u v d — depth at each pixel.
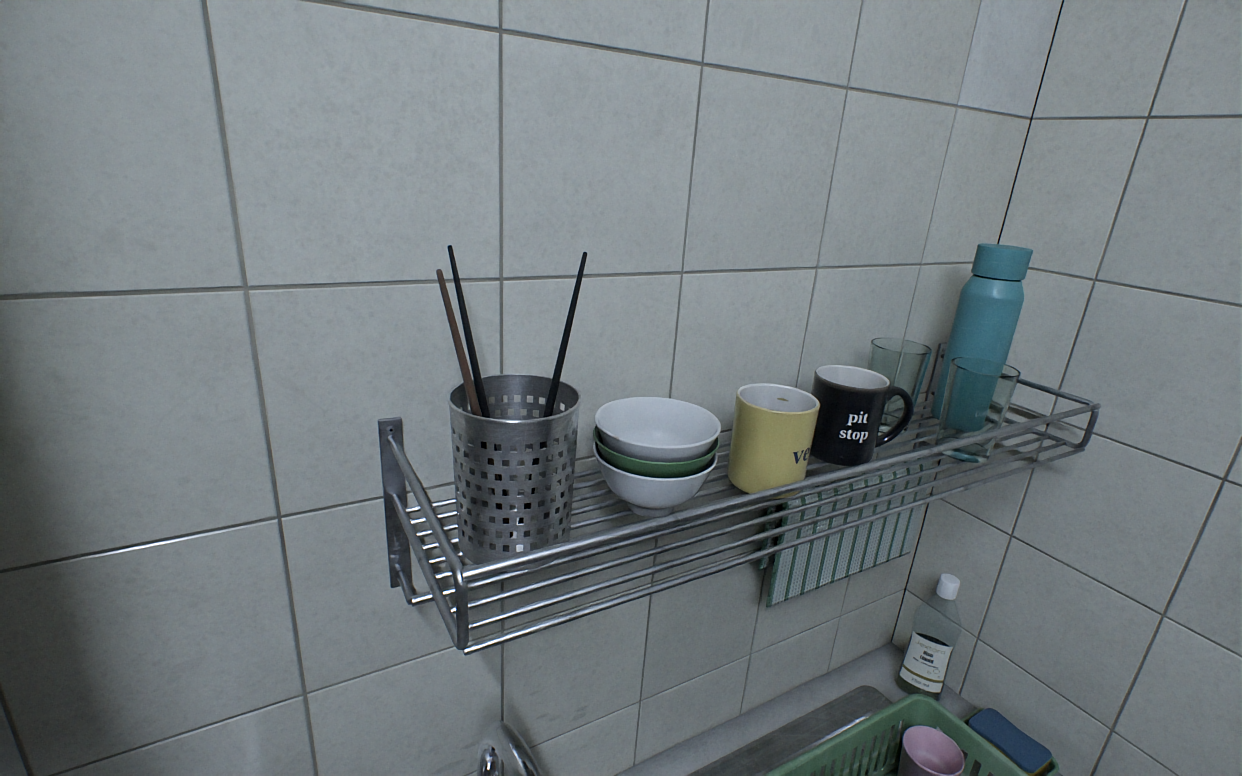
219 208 0.449
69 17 0.380
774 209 0.703
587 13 0.531
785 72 0.650
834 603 1.051
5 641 0.473
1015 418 0.949
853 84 0.700
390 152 0.492
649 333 0.675
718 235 0.677
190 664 0.548
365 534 0.589
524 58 0.518
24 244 0.404
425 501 0.465
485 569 0.398
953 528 1.060
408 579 0.623
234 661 0.567
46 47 0.380
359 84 0.466
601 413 0.583
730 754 0.943
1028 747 0.942
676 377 0.714
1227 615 0.760
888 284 0.845
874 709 1.042
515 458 0.454
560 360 0.513
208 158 0.436
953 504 1.055
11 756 0.501
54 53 0.382
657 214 0.630
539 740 0.802
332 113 0.464
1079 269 0.851
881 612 1.143
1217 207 0.723
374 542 0.596
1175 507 0.792
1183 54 0.732
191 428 0.487
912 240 0.839
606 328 0.645
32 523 0.456
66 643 0.494
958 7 0.740
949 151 0.817
